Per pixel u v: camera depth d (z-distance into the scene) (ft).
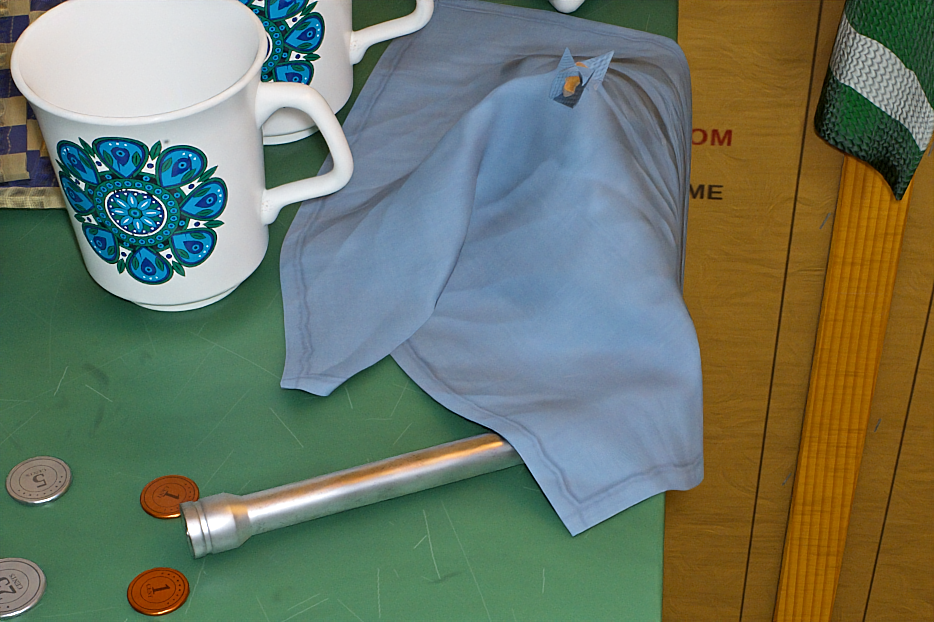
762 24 2.826
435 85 2.389
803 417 3.464
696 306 3.265
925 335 3.285
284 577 1.789
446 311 2.066
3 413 1.955
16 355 2.021
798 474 3.553
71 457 1.907
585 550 1.814
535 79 2.040
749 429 3.491
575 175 2.012
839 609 3.879
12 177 2.197
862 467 3.553
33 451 1.914
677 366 1.979
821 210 3.094
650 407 1.918
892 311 3.251
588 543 1.821
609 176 2.015
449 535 1.829
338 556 1.809
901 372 3.357
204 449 1.916
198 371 2.002
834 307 3.227
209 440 1.925
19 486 1.869
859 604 3.857
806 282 3.214
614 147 2.035
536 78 2.040
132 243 1.955
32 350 2.026
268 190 2.034
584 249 2.003
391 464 1.833
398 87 2.386
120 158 1.859
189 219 1.939
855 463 3.517
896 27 2.600
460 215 2.065
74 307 2.078
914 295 3.218
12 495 1.860
